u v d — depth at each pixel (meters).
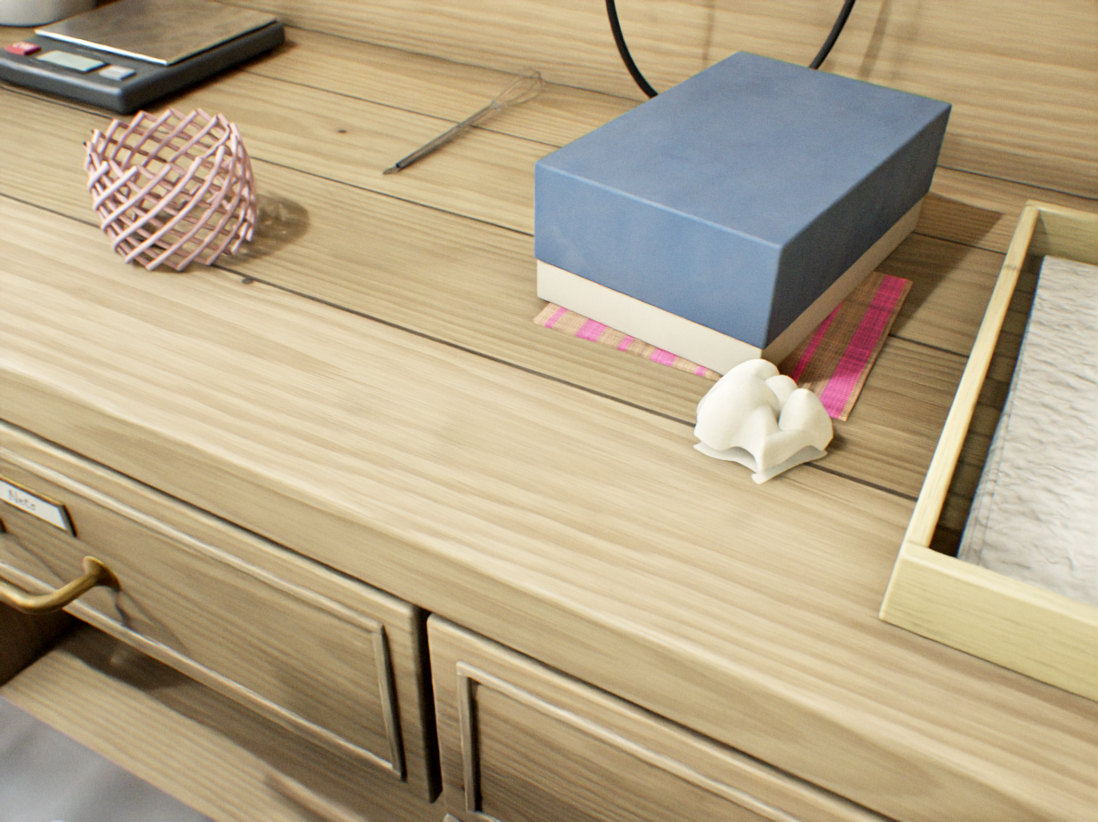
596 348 0.487
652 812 0.416
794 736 0.345
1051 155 0.618
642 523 0.394
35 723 0.330
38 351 0.476
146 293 0.518
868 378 0.472
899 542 0.389
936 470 0.369
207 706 0.883
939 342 0.497
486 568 0.377
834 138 0.498
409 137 0.676
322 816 0.805
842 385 0.464
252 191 0.553
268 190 0.611
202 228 0.572
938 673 0.341
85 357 0.473
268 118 0.696
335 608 0.443
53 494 0.523
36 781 0.314
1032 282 0.530
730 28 0.669
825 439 0.421
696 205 0.439
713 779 0.380
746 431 0.412
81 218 0.579
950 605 0.339
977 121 0.628
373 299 0.518
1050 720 0.327
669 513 0.399
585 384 0.464
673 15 0.683
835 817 0.359
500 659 0.406
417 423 0.440
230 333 0.491
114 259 0.544
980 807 0.320
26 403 0.480
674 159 0.476
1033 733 0.323
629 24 0.701
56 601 0.529
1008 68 0.603
